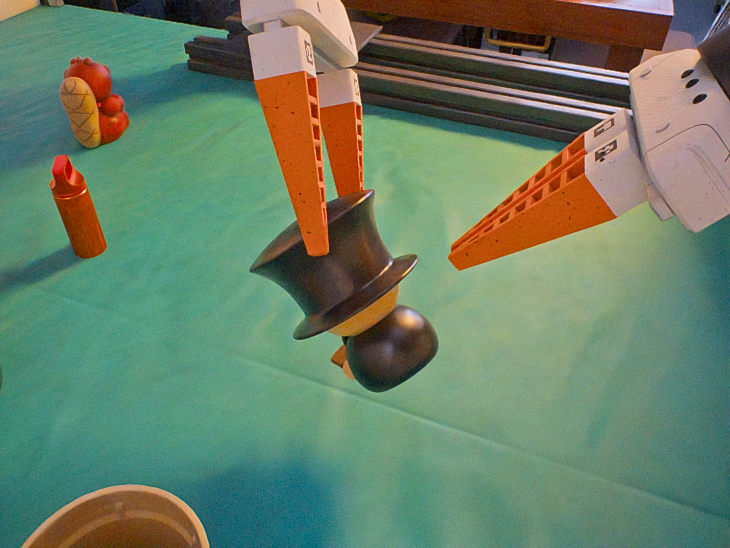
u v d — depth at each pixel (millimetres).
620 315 526
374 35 895
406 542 375
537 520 386
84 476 406
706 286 555
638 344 500
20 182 670
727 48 245
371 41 884
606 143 286
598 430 438
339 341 499
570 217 294
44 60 922
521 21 1278
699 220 230
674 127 238
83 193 537
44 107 805
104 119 717
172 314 520
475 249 333
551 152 732
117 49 956
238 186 668
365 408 450
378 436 432
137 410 446
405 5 1342
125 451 420
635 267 574
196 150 725
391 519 386
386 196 657
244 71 861
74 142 737
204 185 669
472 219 628
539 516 388
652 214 638
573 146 320
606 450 425
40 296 535
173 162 704
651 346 499
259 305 530
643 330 512
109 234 602
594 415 447
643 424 442
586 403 455
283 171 319
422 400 456
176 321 514
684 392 464
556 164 325
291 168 317
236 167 698
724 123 231
